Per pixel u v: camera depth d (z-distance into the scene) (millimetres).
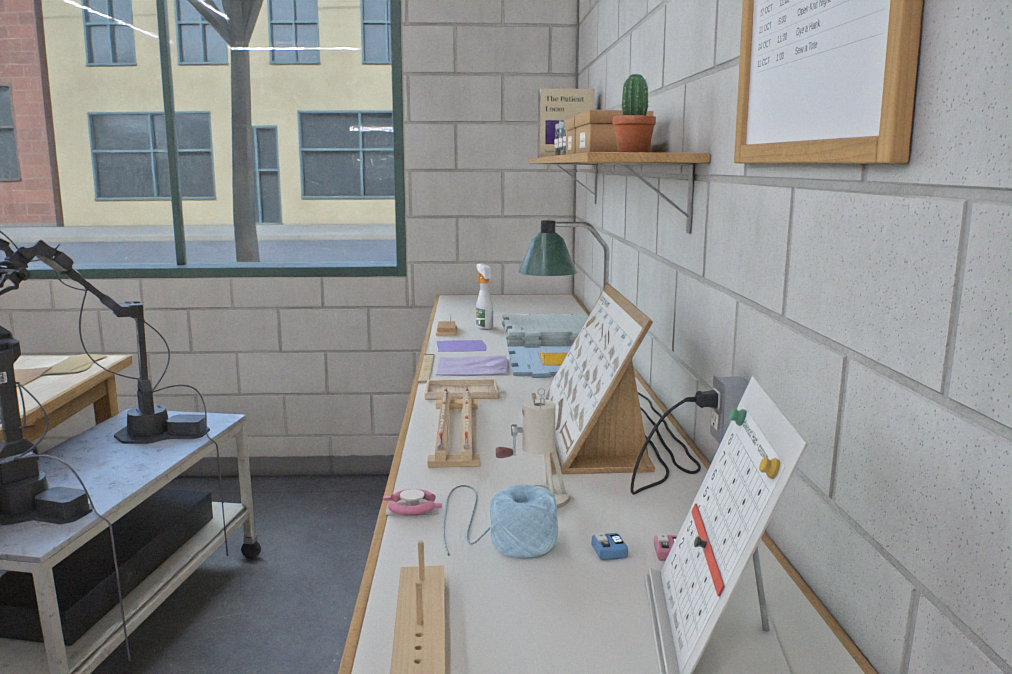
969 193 708
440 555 1136
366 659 893
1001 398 662
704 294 1536
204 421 2572
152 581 2290
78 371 2608
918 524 792
